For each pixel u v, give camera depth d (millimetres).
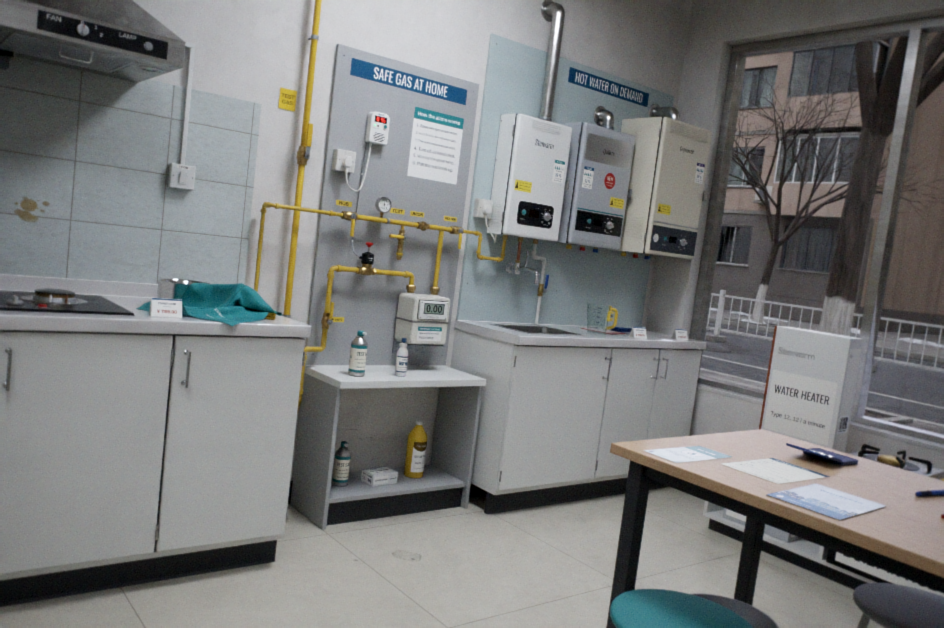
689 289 4379
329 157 3174
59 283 2641
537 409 3497
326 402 3082
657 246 4046
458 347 3687
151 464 2350
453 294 3660
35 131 2540
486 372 3515
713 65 4292
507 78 3672
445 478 3535
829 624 2763
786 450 2020
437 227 3470
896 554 1349
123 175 2721
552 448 3592
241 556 2643
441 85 3453
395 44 3307
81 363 2190
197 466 2438
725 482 1631
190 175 2830
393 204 3390
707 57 4325
